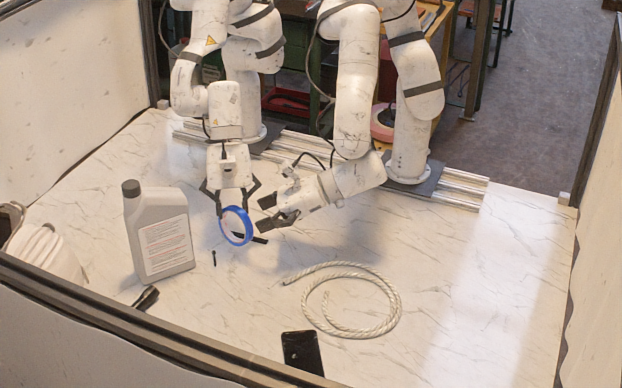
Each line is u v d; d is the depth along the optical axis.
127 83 1.951
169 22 3.851
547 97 3.944
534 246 1.522
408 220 1.604
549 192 3.079
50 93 1.620
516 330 1.295
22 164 1.564
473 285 1.411
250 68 1.707
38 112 1.589
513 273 1.442
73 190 1.687
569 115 3.755
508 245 1.525
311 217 1.609
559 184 3.138
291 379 0.525
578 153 3.391
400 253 1.501
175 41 3.974
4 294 0.608
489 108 3.789
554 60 4.451
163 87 3.598
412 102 1.483
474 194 1.684
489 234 1.560
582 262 1.328
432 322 1.319
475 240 1.541
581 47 4.703
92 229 1.552
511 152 3.381
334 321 1.306
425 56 1.416
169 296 1.370
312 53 2.807
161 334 0.566
